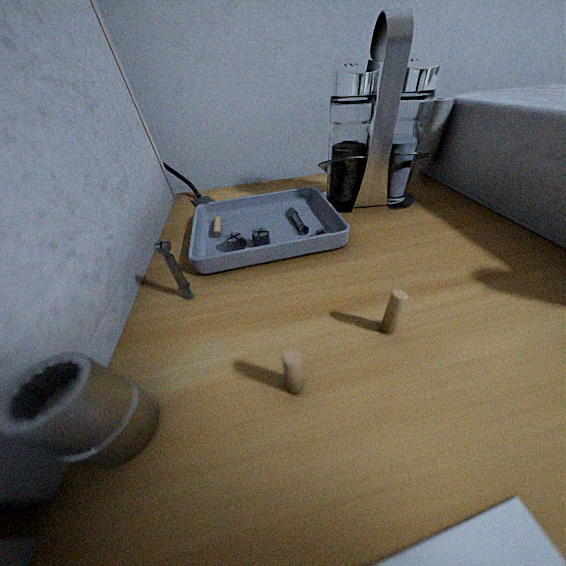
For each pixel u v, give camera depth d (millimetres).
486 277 162
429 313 142
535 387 108
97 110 164
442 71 299
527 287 153
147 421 98
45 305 100
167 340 139
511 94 242
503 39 290
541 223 192
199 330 143
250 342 134
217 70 254
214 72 254
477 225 211
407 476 88
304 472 90
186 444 99
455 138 255
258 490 87
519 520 77
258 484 89
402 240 200
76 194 129
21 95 107
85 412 75
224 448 98
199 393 115
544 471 87
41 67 122
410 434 97
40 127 114
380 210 242
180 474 92
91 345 120
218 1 222
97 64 175
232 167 321
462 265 172
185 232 231
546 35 297
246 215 242
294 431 101
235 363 125
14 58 107
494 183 223
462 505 81
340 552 75
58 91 131
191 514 84
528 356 119
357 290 160
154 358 130
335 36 256
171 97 260
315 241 182
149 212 215
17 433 65
